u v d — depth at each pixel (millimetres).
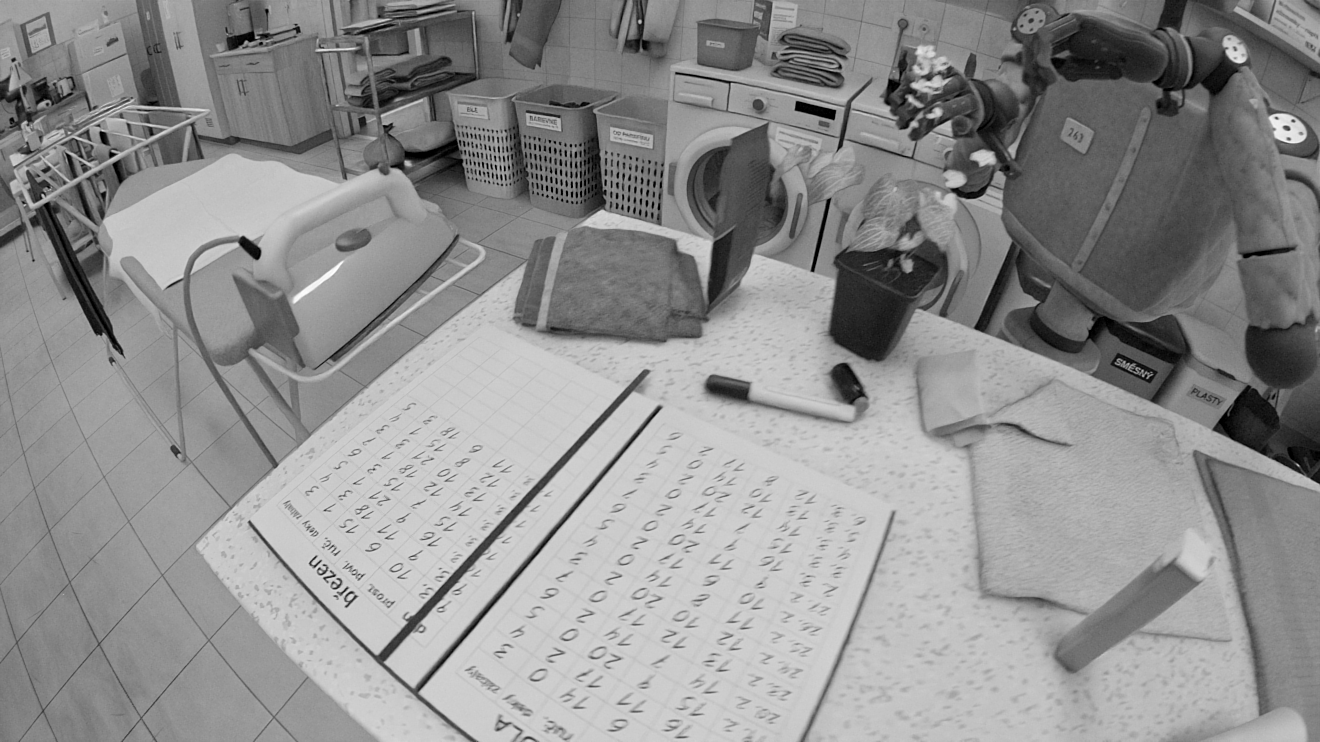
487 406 464
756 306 608
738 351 549
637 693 294
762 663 312
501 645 310
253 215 710
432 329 1925
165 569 1093
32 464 1217
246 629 1034
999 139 587
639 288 565
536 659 305
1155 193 588
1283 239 306
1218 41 309
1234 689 261
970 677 309
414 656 299
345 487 388
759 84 1591
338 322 496
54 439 1323
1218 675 275
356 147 3403
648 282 572
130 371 1638
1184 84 348
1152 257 623
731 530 385
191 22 2885
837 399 506
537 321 556
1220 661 283
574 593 341
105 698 779
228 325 509
